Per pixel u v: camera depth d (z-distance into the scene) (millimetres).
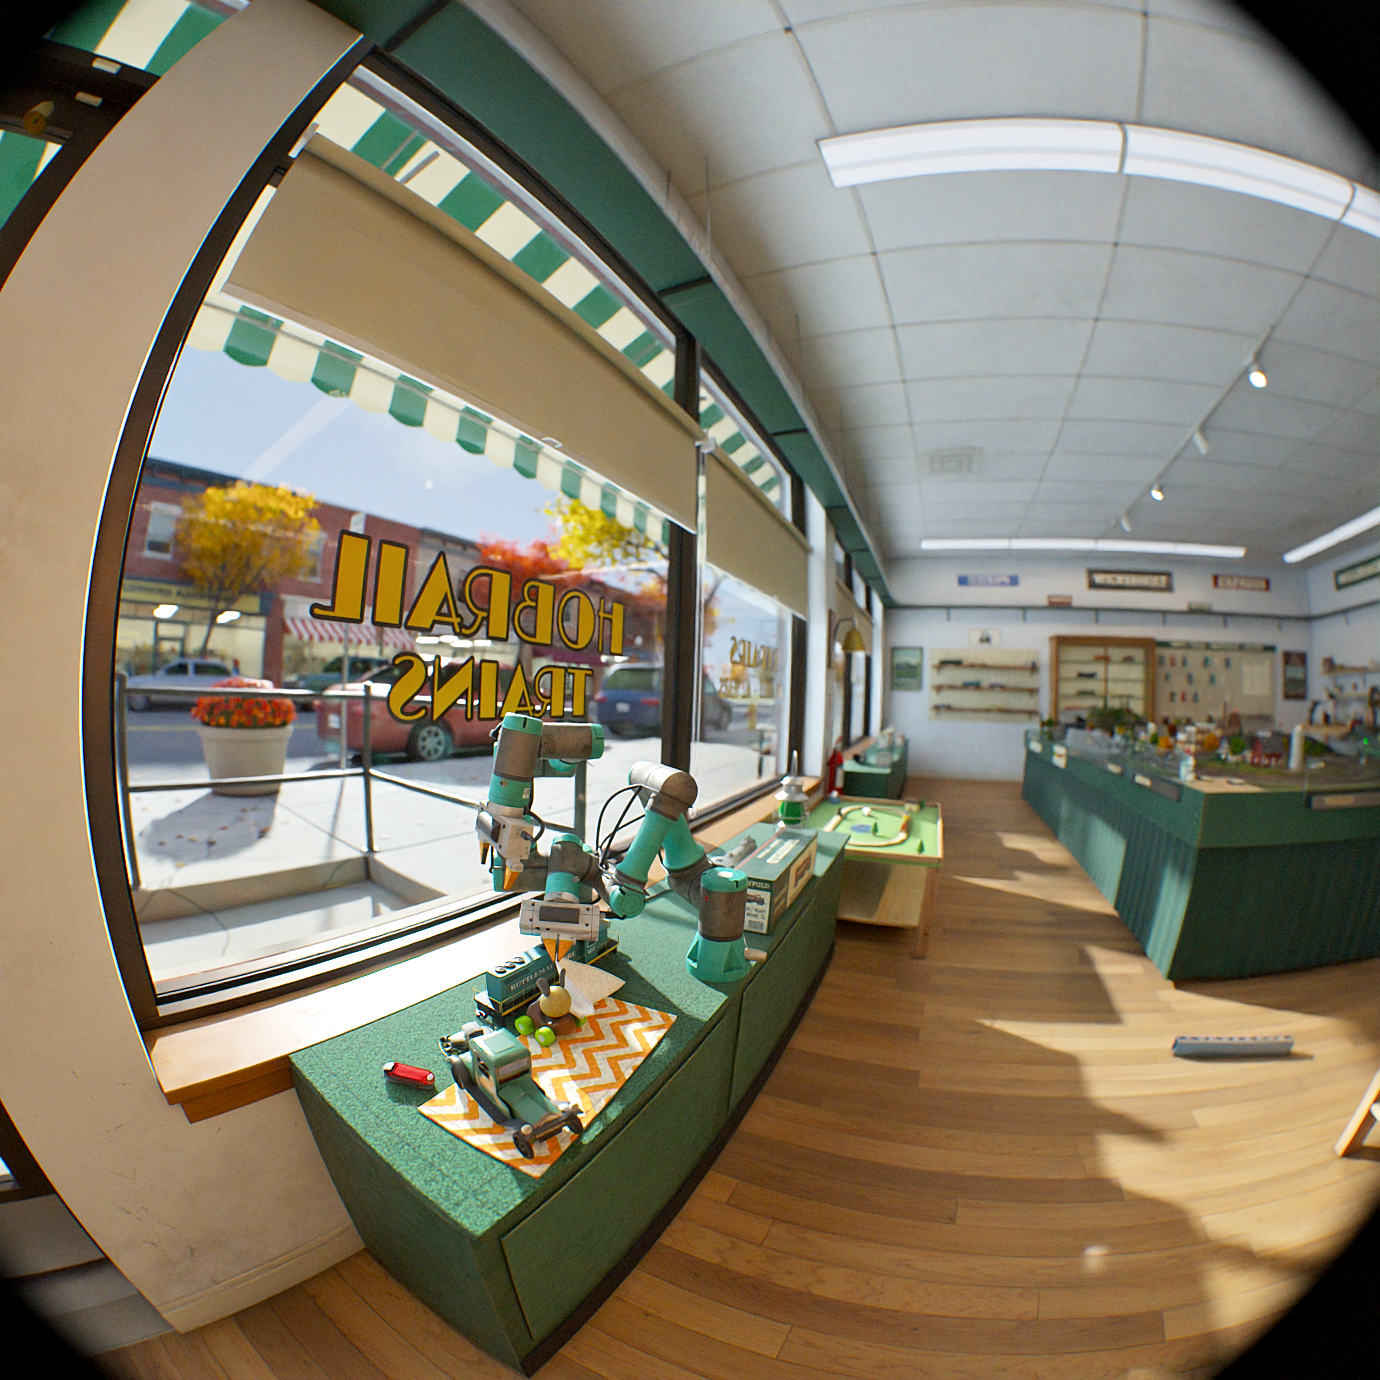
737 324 1577
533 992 767
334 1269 416
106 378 313
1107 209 1026
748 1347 376
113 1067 286
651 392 1586
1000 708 6380
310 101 446
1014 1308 311
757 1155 911
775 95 1016
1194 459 2586
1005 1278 391
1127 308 1528
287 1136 478
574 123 741
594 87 1011
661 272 1322
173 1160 300
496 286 994
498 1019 704
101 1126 231
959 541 5898
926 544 6138
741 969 901
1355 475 1467
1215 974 1055
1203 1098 592
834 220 1624
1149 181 770
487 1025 697
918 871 2652
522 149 808
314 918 1928
